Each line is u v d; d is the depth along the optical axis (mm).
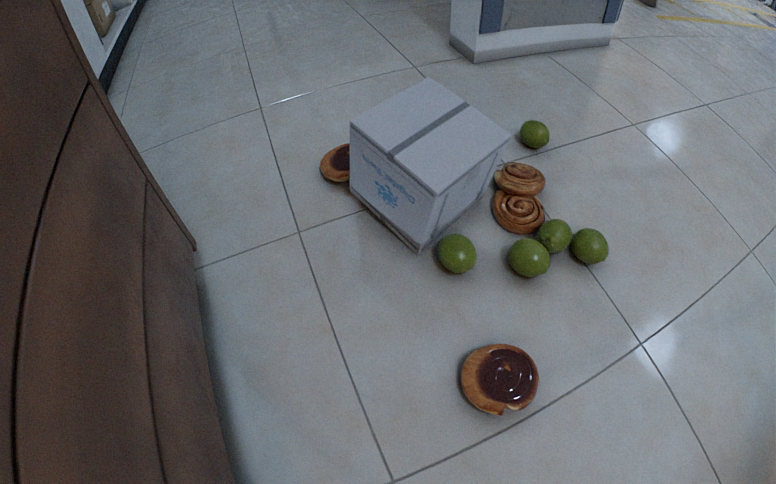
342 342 568
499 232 676
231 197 754
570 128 851
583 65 1046
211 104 973
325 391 524
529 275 592
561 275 618
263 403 514
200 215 730
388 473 455
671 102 943
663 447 433
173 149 866
